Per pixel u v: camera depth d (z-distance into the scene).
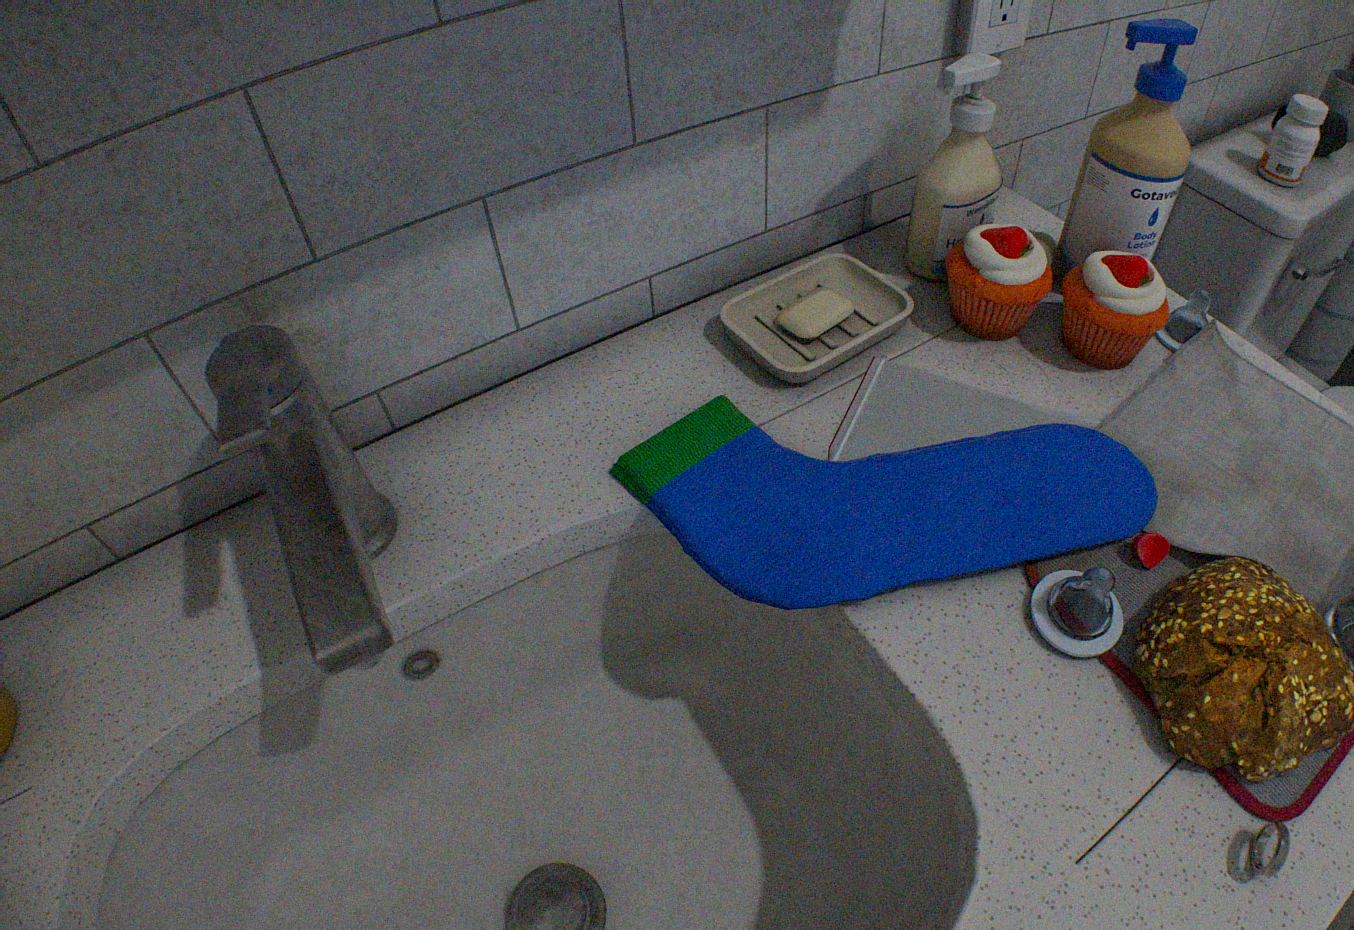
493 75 0.370
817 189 0.554
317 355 0.413
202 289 0.351
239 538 0.420
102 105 0.274
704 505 0.414
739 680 0.504
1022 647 0.358
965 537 0.388
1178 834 0.289
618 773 0.479
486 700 0.478
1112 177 0.471
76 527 0.382
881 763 0.405
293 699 0.390
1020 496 0.400
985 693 0.343
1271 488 0.409
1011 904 0.278
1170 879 0.277
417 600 0.394
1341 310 1.144
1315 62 0.929
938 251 0.536
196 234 0.333
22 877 0.280
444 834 0.450
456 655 0.444
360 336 0.422
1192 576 0.350
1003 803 0.307
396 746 0.455
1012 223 0.617
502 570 0.418
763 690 0.492
